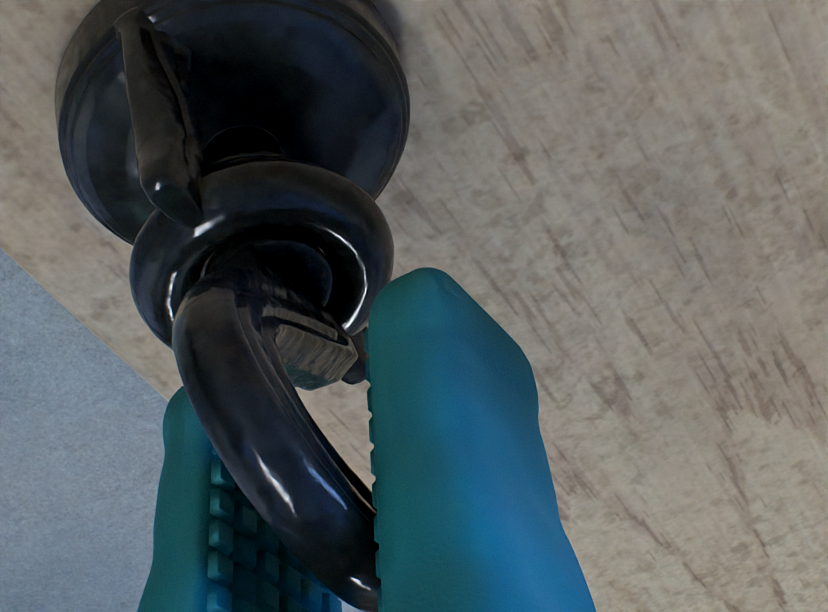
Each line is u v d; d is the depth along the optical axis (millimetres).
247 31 159
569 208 204
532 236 206
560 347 224
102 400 1355
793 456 258
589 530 261
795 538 278
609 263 213
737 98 196
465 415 119
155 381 212
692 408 242
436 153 192
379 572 113
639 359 230
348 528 115
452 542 109
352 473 121
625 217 207
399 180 194
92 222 188
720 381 238
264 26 159
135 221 174
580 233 208
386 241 153
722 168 204
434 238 202
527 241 207
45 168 180
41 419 1356
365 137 172
